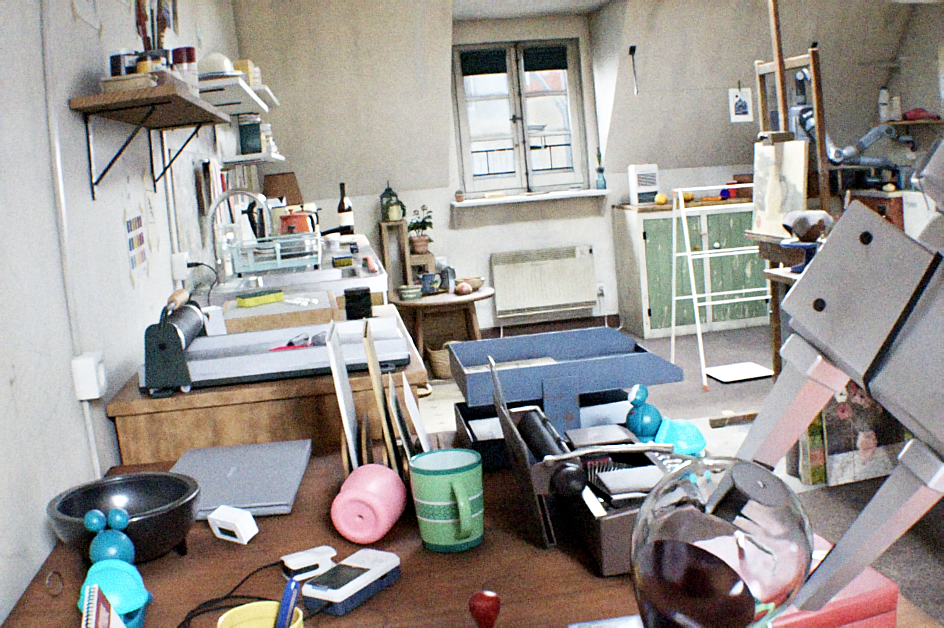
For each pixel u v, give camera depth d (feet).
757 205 13.254
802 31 19.675
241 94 10.296
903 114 19.328
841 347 1.354
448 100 19.829
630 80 20.130
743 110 20.026
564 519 4.224
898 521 1.263
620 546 3.519
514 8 19.833
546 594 3.489
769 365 17.363
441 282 19.843
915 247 1.304
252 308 7.979
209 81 9.082
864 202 19.745
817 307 1.396
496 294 21.760
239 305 8.199
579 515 3.883
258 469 5.072
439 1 17.949
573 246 21.838
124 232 6.855
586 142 22.151
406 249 20.222
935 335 1.246
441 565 3.841
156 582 3.824
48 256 4.874
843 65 20.552
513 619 3.312
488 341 5.740
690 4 18.804
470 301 18.509
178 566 3.989
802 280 1.435
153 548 3.877
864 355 1.322
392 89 19.381
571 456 3.714
